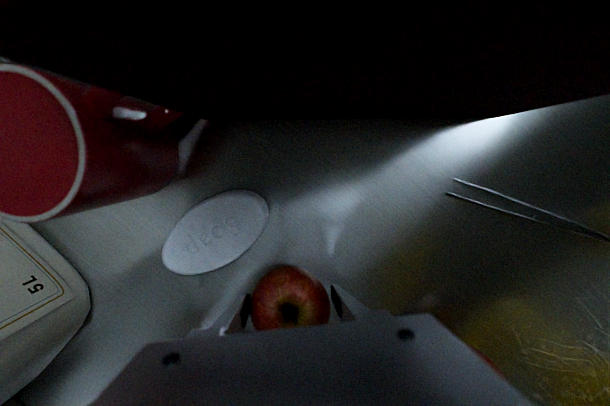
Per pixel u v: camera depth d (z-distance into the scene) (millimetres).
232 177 237
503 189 220
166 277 257
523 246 226
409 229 231
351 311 149
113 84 109
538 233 223
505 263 229
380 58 81
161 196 244
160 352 108
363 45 71
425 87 116
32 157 145
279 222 239
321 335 110
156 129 206
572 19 57
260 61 83
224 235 218
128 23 59
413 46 72
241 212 209
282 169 232
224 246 220
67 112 138
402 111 181
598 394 241
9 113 142
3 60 229
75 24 59
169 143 221
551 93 127
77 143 140
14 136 144
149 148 194
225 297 255
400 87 116
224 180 237
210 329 133
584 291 228
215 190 240
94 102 148
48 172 146
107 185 164
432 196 226
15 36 64
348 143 224
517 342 240
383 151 223
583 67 88
